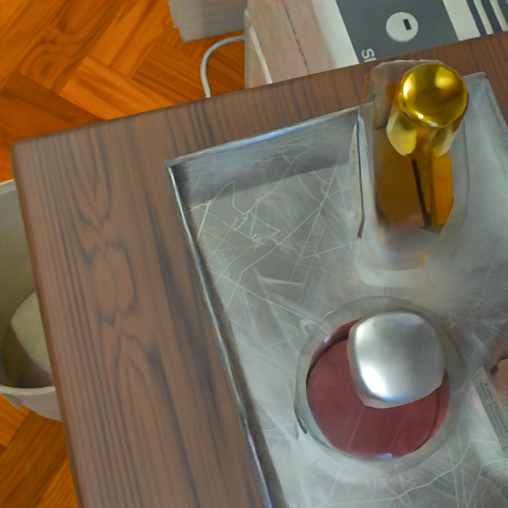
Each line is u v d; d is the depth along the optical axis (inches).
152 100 50.56
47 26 51.74
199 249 16.39
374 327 12.35
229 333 15.98
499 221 16.54
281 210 16.58
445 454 15.45
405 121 12.73
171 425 15.72
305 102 17.32
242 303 16.13
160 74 50.97
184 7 48.50
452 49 17.62
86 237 16.60
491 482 15.33
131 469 15.52
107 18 51.88
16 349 46.70
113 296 16.32
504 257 16.36
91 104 50.48
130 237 16.61
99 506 15.36
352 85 17.42
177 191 15.93
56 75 50.94
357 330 12.36
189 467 15.53
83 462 15.55
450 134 12.92
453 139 13.38
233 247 16.40
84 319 16.20
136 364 16.00
